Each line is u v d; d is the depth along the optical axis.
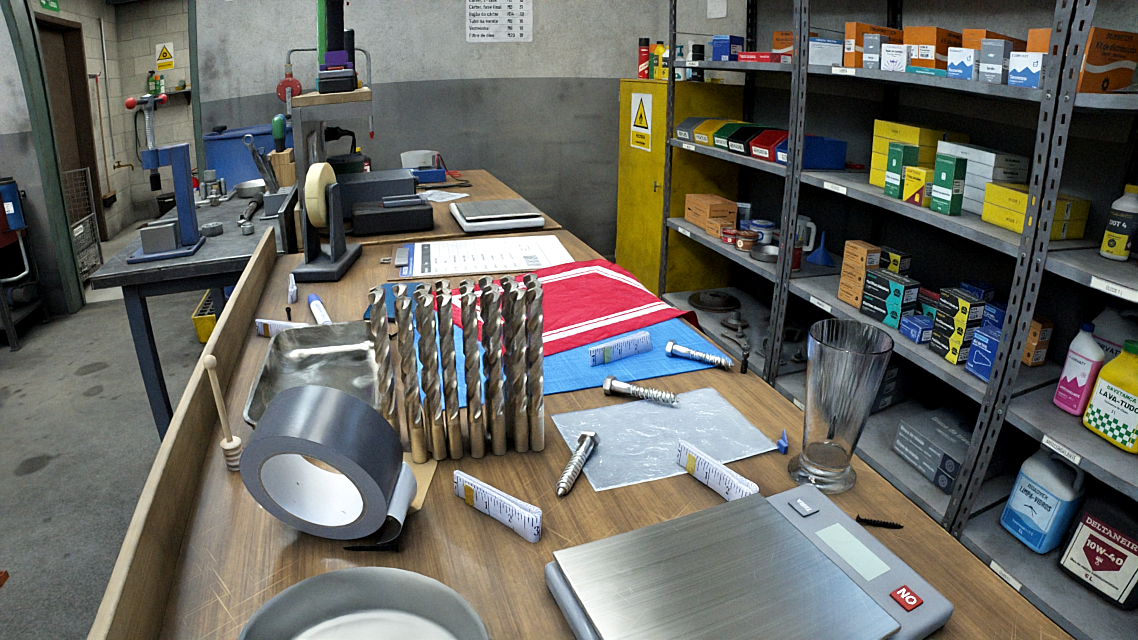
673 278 3.367
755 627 0.331
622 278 1.018
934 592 0.351
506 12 3.587
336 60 1.165
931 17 1.843
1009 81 1.240
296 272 1.005
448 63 3.609
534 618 0.385
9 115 2.847
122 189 5.645
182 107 5.805
